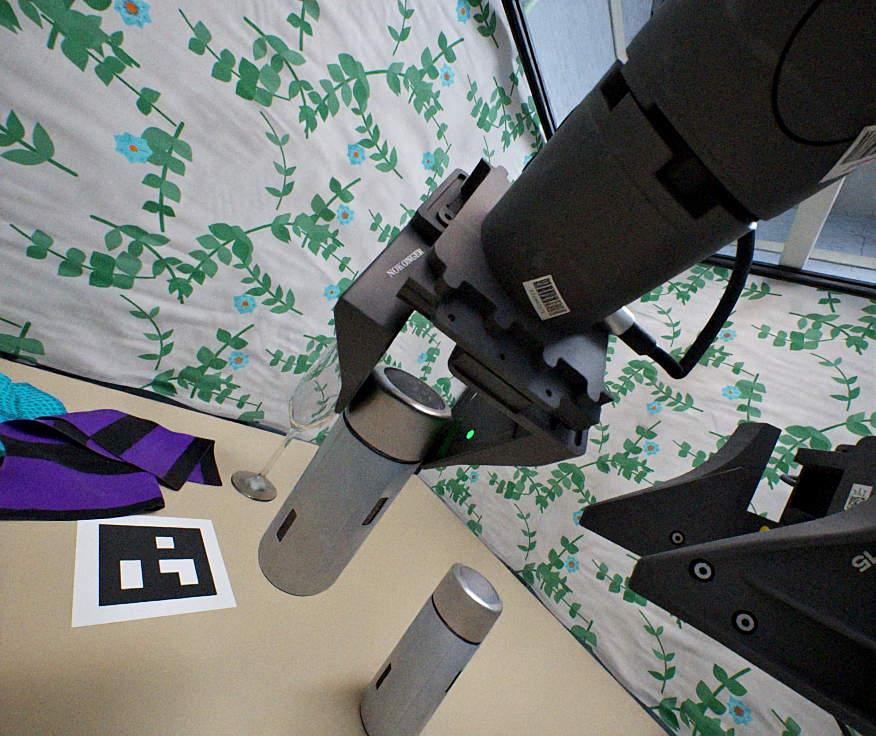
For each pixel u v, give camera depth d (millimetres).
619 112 79
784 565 122
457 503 852
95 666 196
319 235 532
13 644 184
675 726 542
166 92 374
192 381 508
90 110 348
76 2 314
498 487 810
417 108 546
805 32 57
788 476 334
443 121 577
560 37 1105
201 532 324
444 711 314
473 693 355
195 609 258
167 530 303
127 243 400
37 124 332
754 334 675
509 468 816
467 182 155
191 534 315
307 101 449
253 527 372
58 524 252
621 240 89
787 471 582
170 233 418
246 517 379
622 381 768
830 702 105
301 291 546
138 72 357
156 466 349
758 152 69
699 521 197
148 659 214
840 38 56
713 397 668
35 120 330
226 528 347
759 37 61
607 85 86
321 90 454
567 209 92
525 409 121
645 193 81
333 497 171
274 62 415
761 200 76
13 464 250
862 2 53
